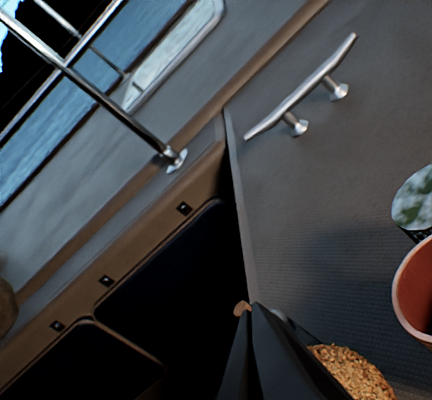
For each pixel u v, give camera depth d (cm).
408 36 76.1
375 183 60.1
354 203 60.7
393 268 49.9
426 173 40.4
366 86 76.1
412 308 35.4
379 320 47.3
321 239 61.1
